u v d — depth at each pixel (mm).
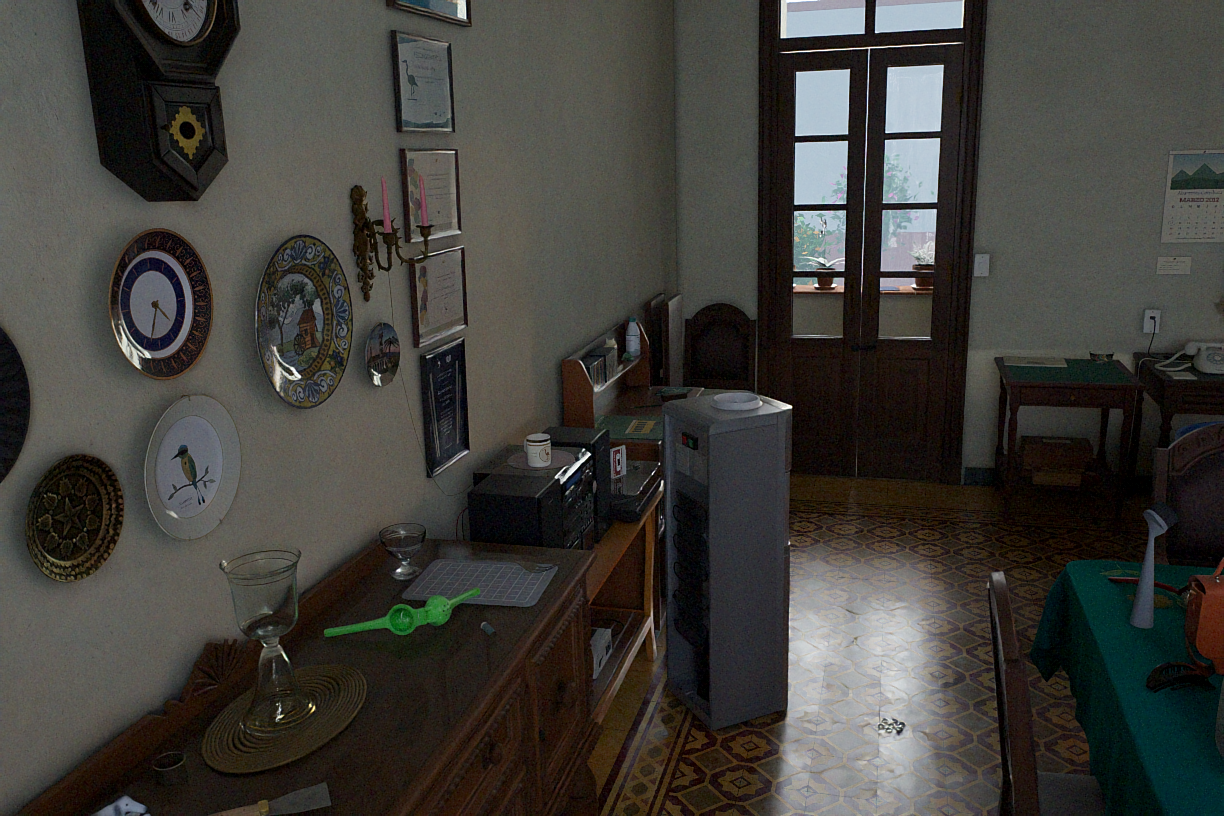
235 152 1875
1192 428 3767
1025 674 1971
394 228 2343
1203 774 1777
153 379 1689
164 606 1735
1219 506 3049
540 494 2592
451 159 2747
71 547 1522
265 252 1975
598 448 3051
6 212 1398
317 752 1640
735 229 5575
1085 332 5233
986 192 5194
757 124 5409
